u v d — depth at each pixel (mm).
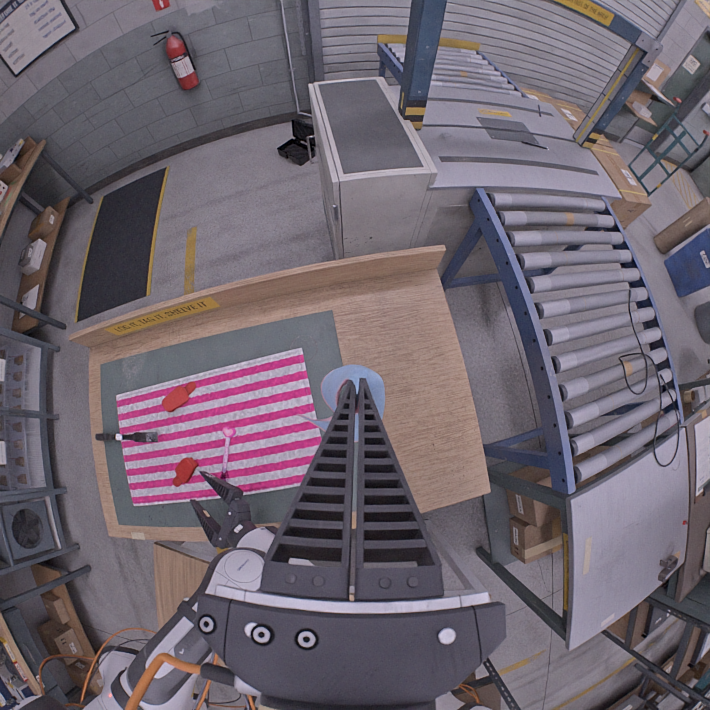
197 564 626
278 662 59
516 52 1313
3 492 799
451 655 60
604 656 1016
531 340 700
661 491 558
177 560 625
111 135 1453
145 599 1202
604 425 626
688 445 585
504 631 66
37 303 1419
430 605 85
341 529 107
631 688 809
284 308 694
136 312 600
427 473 614
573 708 874
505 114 871
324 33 1202
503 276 770
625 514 553
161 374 655
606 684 905
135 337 680
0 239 906
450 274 1150
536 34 1101
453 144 808
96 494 1348
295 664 59
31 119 865
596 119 695
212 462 608
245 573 278
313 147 1819
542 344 667
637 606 750
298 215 1744
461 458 620
